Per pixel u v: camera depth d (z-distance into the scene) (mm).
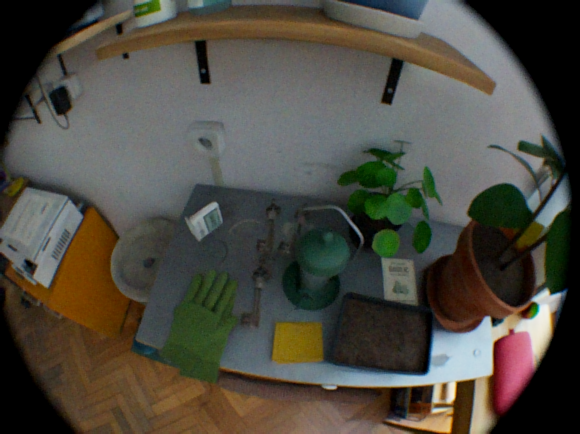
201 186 651
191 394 1000
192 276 512
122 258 751
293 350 427
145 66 398
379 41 182
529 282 318
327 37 191
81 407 834
